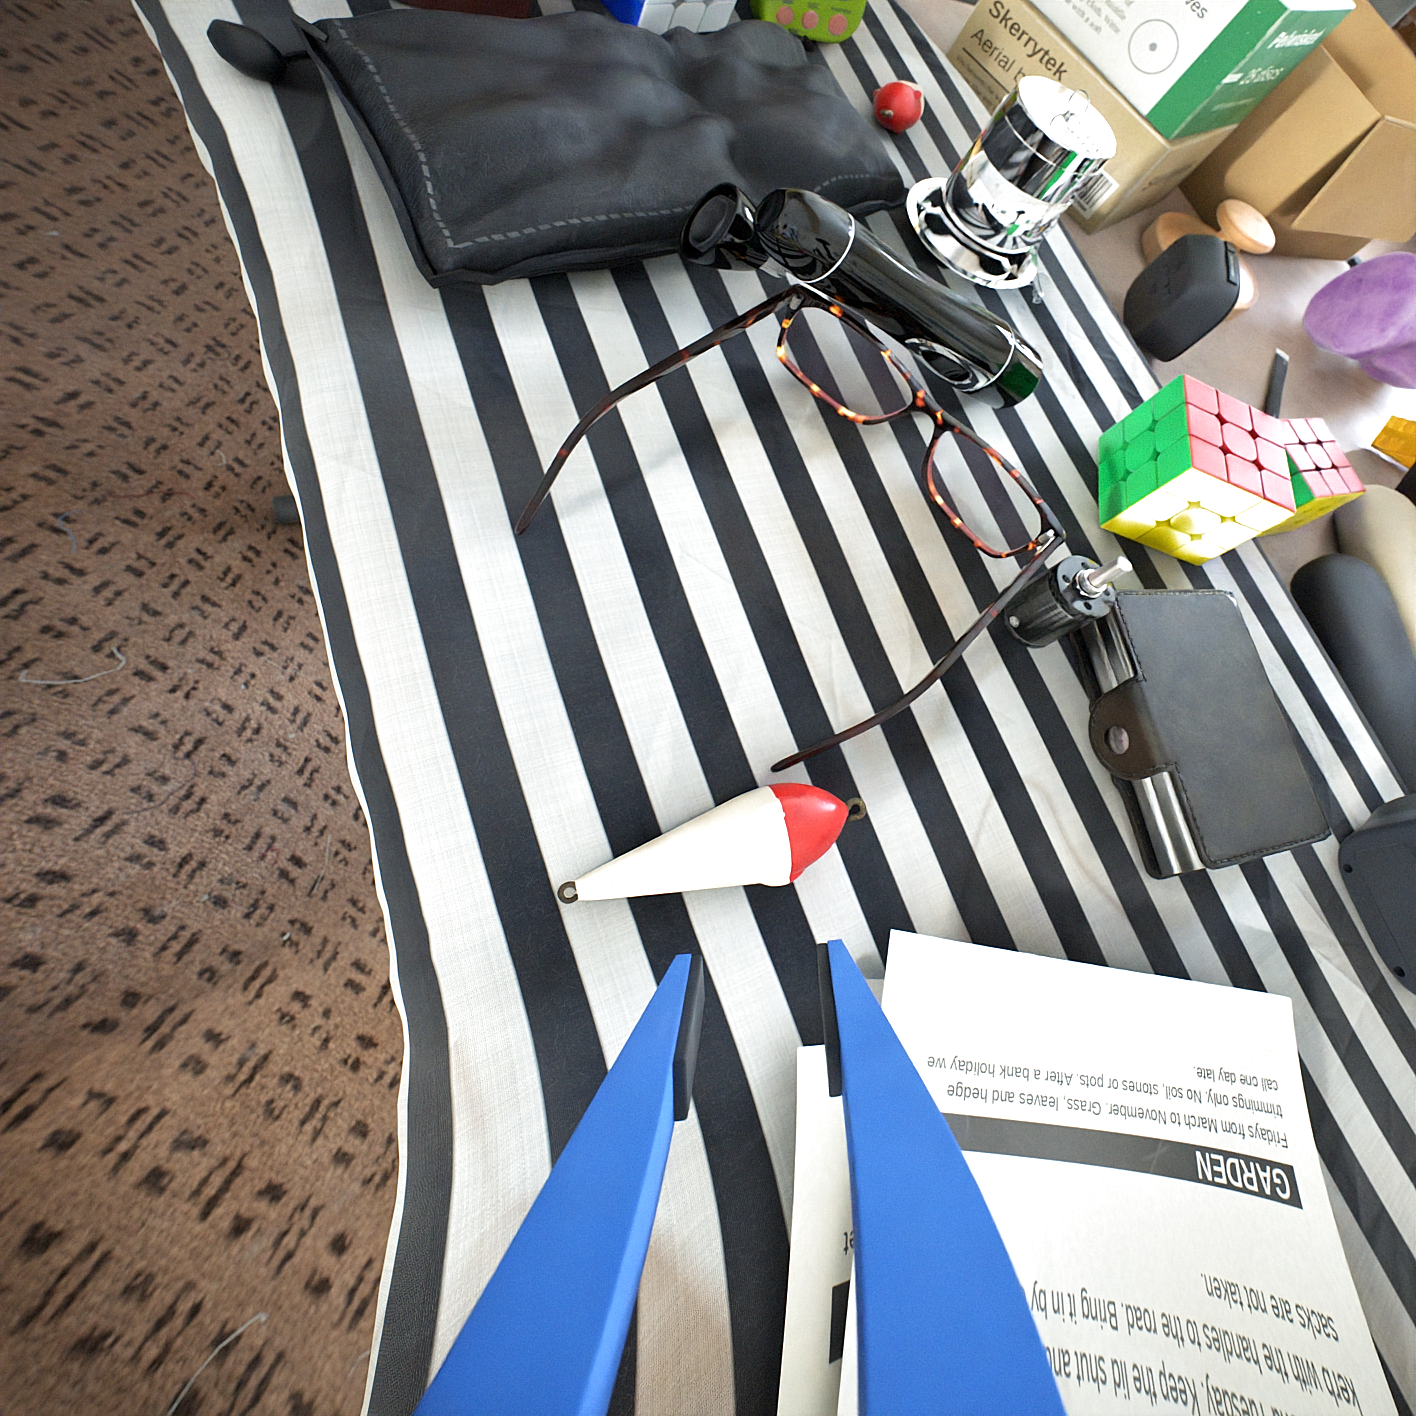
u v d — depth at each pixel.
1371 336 0.650
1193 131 0.577
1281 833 0.300
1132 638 0.313
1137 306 0.572
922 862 0.263
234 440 0.949
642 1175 0.109
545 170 0.285
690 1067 0.135
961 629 0.315
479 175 0.275
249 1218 0.718
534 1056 0.195
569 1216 0.105
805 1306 0.195
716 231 0.298
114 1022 0.728
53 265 0.971
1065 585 0.299
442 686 0.224
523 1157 0.187
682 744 0.247
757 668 0.269
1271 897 0.321
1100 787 0.310
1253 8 0.494
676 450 0.295
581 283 0.312
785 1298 0.199
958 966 0.241
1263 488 0.353
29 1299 0.693
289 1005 0.756
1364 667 0.459
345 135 0.294
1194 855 0.283
